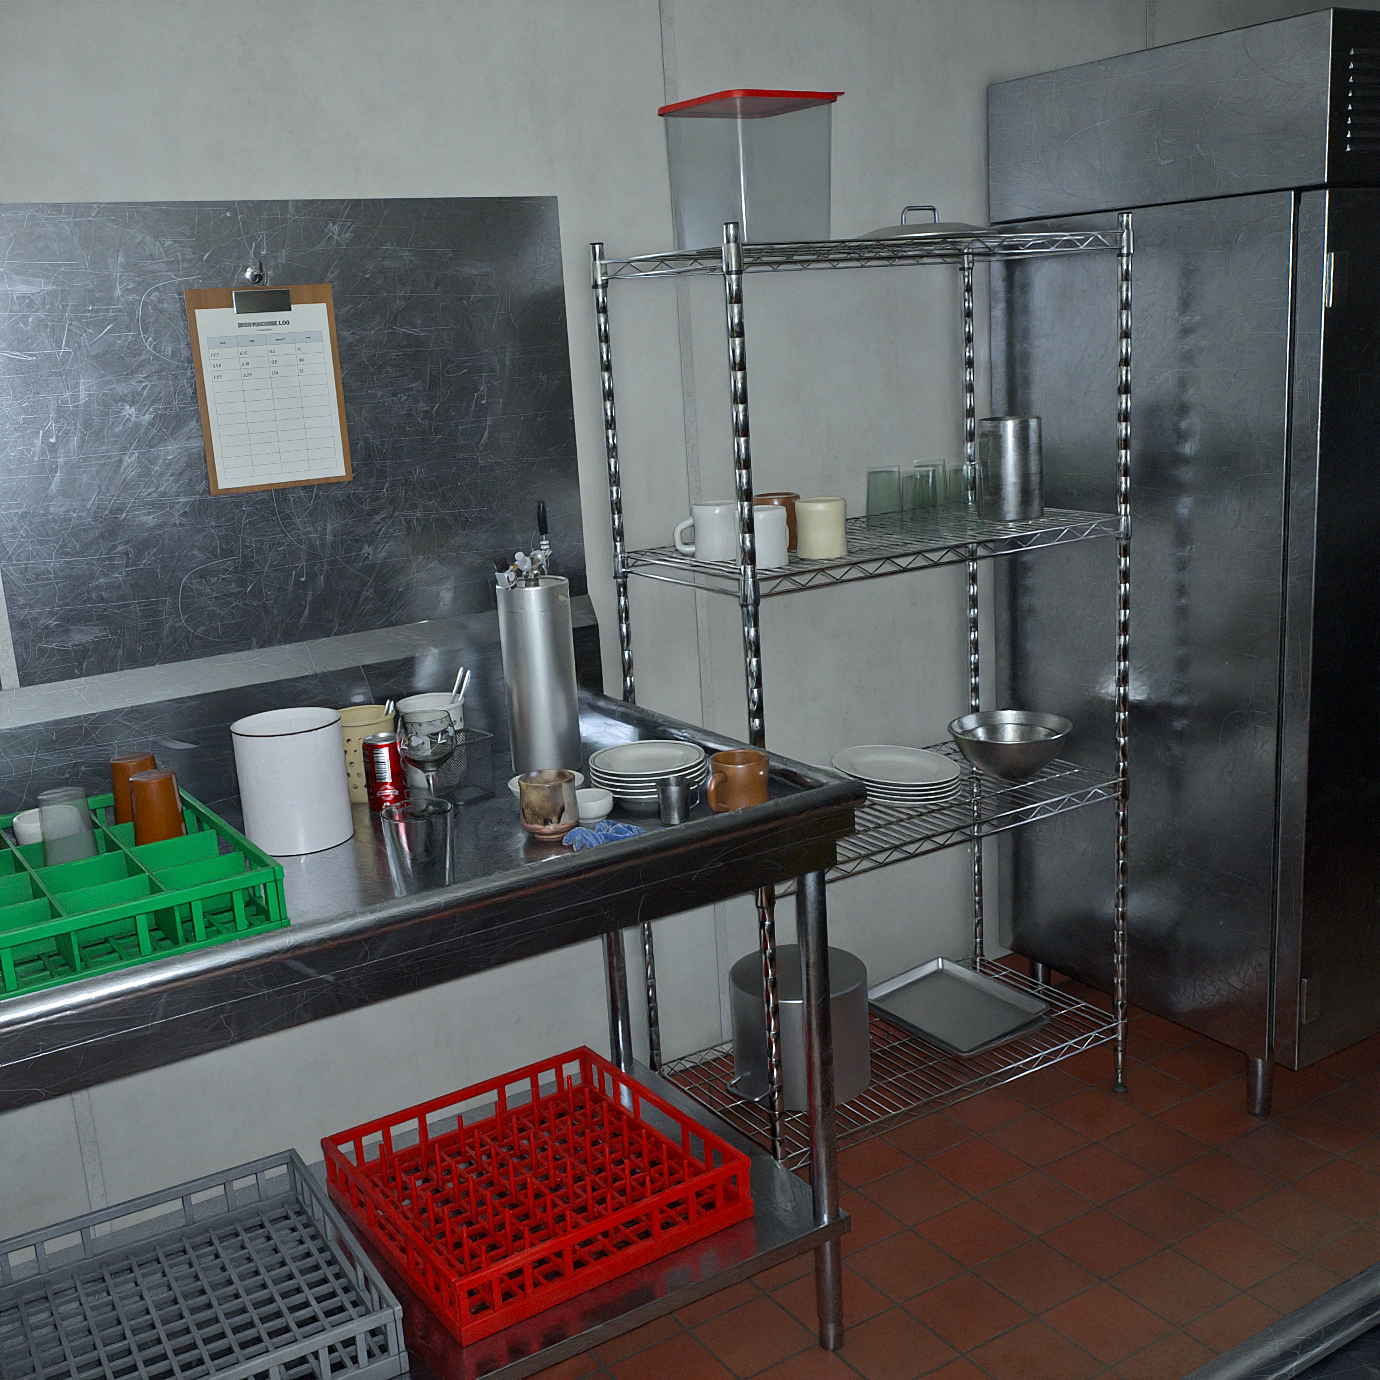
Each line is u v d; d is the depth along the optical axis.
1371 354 2.618
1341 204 2.511
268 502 2.447
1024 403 3.143
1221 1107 3.054
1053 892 3.327
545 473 2.699
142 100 2.250
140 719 2.367
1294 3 3.515
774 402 2.935
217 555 2.418
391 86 2.442
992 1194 2.806
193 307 2.318
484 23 2.506
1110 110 2.828
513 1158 2.590
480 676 2.664
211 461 2.371
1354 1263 2.546
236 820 2.423
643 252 2.731
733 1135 2.619
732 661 2.984
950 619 3.269
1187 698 2.919
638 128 2.685
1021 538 3.219
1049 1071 3.237
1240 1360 0.970
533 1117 2.643
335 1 2.374
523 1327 2.150
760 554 2.518
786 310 2.914
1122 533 2.860
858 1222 2.746
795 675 3.072
